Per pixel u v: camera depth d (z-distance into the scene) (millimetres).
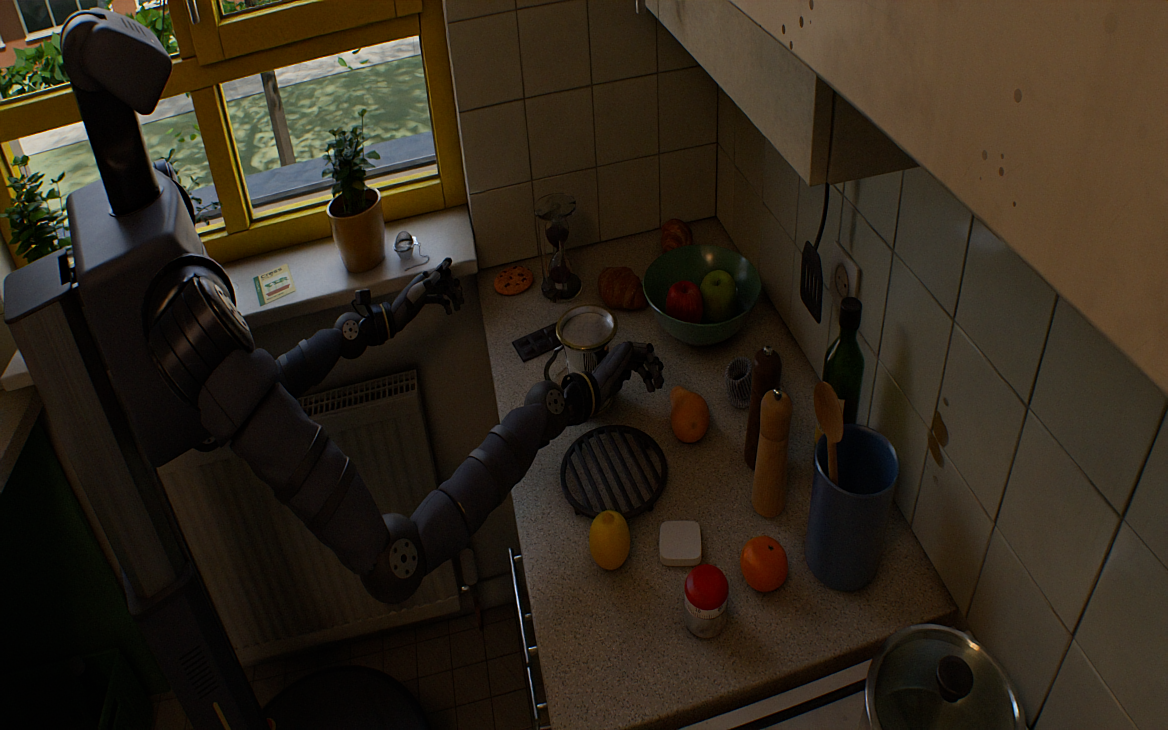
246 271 1640
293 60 1510
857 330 1189
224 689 1240
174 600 1120
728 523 1149
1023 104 191
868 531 976
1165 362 157
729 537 1130
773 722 884
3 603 1811
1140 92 154
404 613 2020
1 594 1797
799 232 1350
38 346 889
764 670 968
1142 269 160
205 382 840
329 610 1966
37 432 1616
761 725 880
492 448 1065
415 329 1761
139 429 938
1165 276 154
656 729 949
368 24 1514
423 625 2196
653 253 1705
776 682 963
